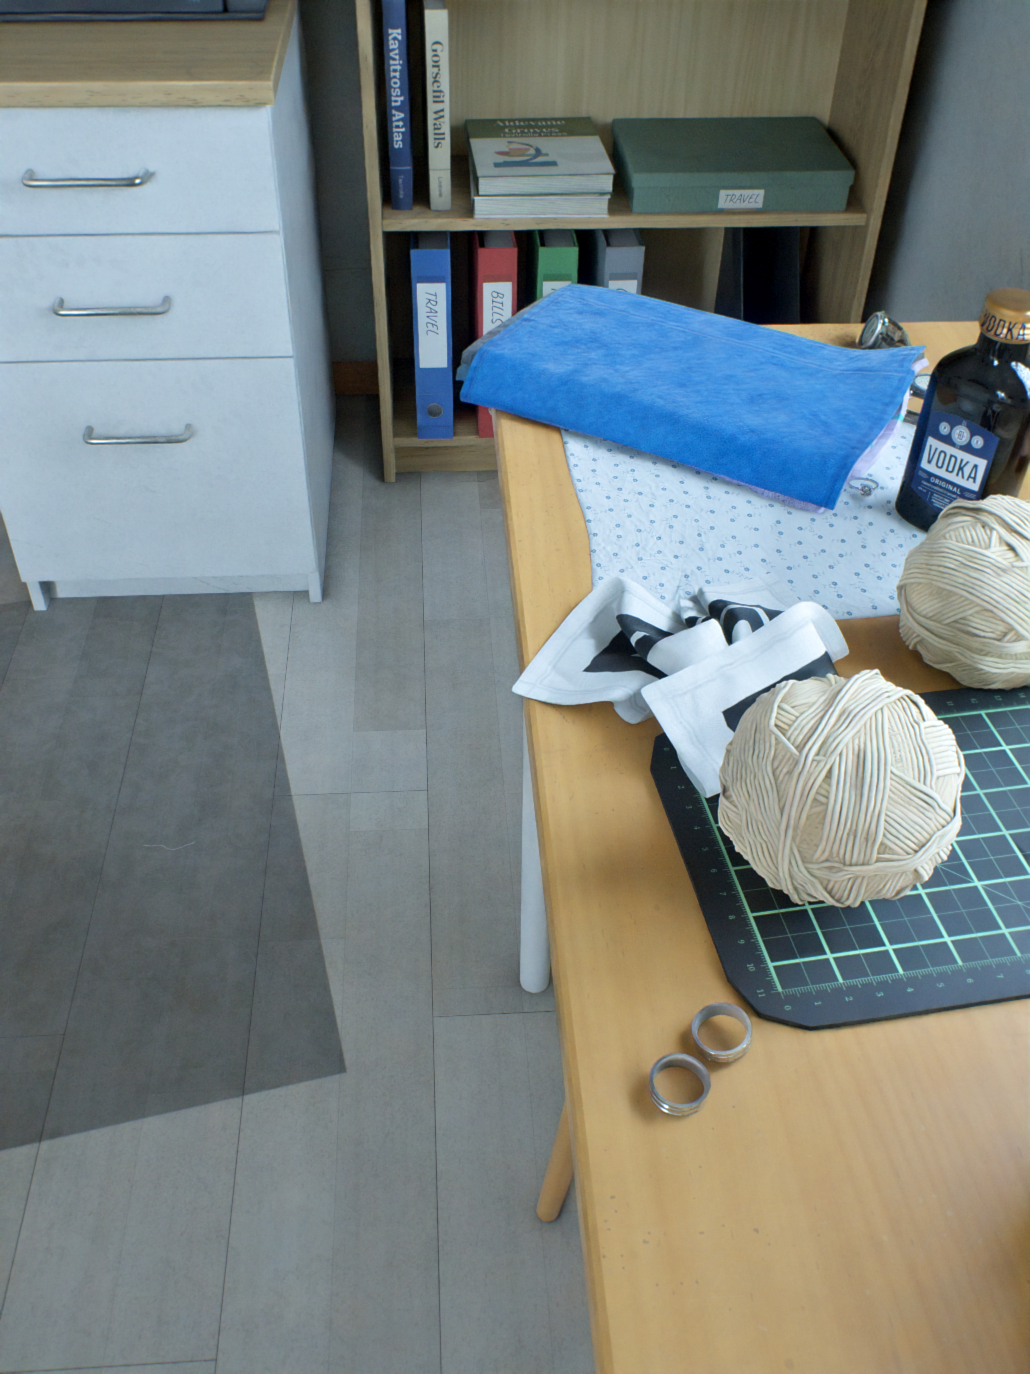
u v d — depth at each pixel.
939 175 1.882
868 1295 0.419
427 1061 1.322
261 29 1.531
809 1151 0.457
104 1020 1.354
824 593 0.704
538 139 1.958
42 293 1.541
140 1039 1.337
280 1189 1.216
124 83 1.373
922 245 1.955
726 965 0.513
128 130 1.424
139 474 1.715
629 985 0.509
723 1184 0.447
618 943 0.524
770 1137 0.461
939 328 0.952
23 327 1.568
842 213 1.907
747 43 1.991
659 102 2.041
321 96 2.034
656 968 0.515
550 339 0.867
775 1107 0.470
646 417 0.801
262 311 1.574
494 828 1.565
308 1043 1.336
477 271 1.929
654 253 2.206
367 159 1.796
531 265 2.063
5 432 1.661
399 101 1.793
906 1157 0.455
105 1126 1.263
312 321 1.895
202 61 1.431
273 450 1.703
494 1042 1.339
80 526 1.763
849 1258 0.428
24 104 1.380
